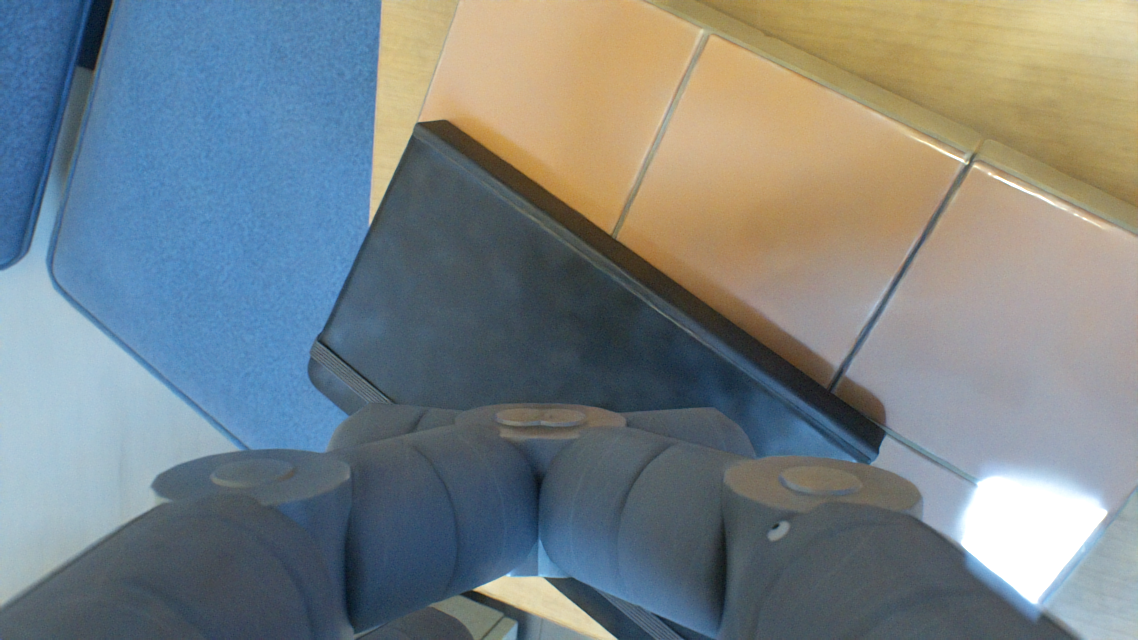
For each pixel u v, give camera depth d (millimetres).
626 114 238
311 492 99
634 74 235
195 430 1258
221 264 778
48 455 1057
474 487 116
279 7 683
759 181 227
